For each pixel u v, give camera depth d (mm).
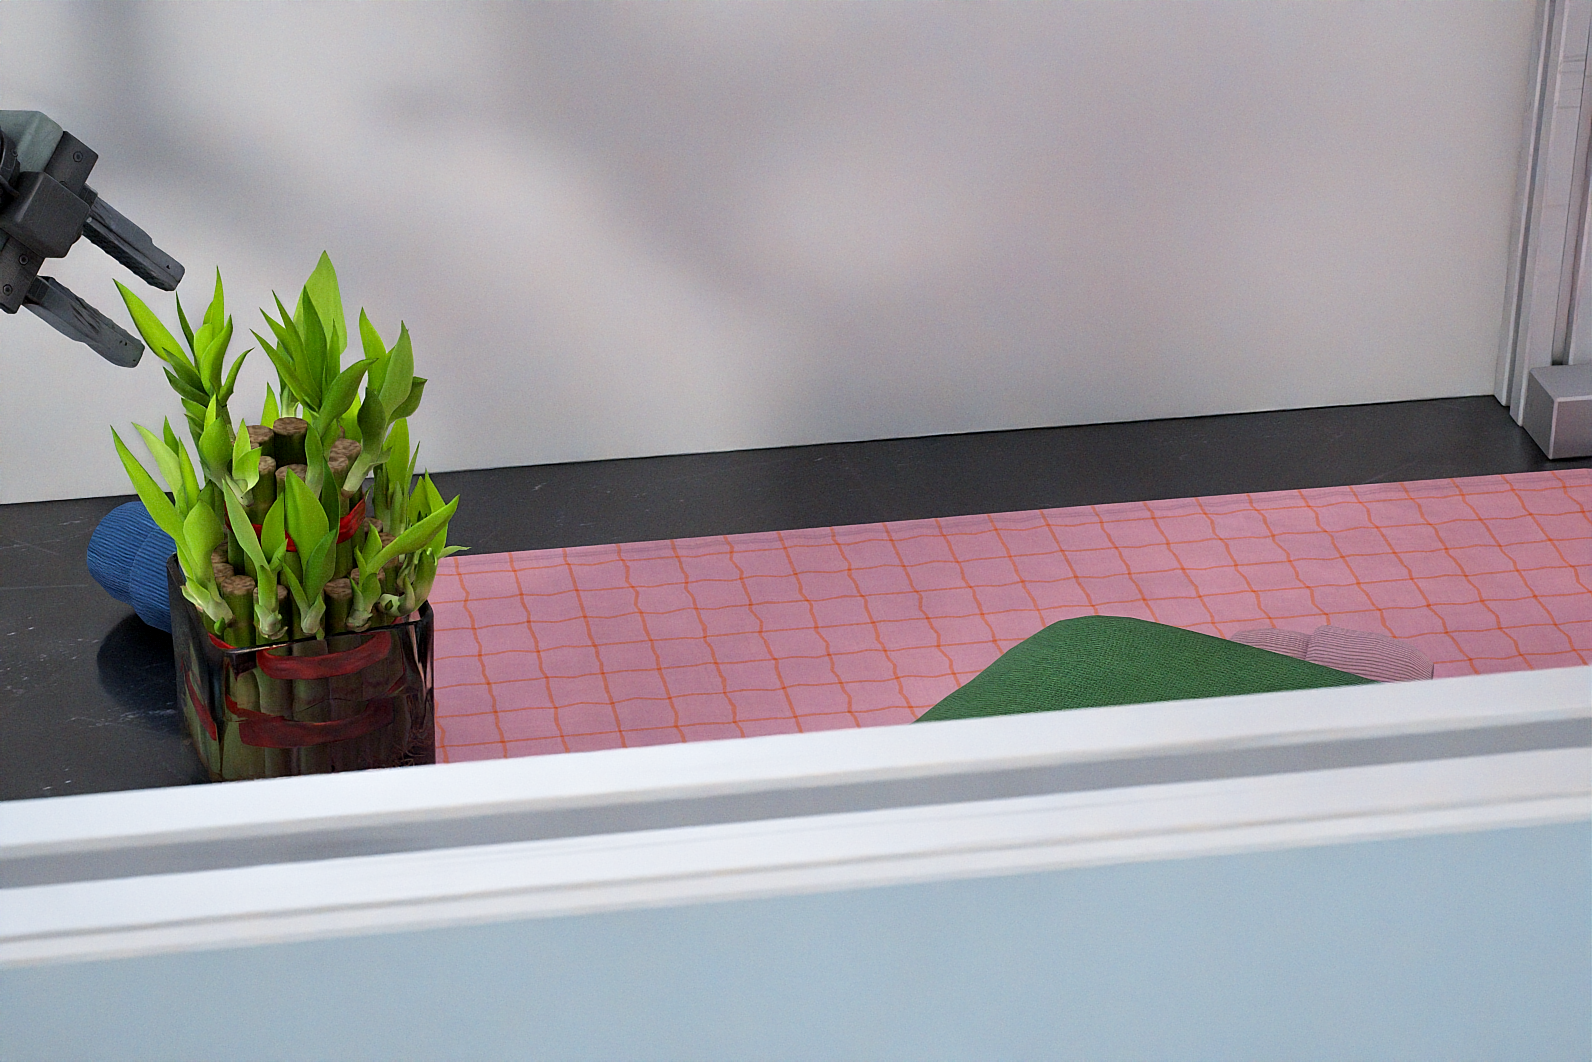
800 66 1992
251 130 1951
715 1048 609
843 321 2063
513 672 1875
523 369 2040
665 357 2052
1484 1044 638
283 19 1928
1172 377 2116
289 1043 594
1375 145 2075
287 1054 595
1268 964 622
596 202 2005
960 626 1921
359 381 1640
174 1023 588
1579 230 2085
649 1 1961
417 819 616
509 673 1874
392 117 1963
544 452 2064
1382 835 616
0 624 1909
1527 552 1998
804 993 608
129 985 584
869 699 1858
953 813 618
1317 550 1996
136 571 1872
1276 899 617
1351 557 1990
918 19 1993
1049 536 2005
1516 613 1942
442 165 1979
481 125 1974
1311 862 615
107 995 584
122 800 618
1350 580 1969
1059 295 2080
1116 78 2029
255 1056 594
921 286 2062
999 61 2012
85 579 1950
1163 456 2088
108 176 1948
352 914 590
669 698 1856
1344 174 2080
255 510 1685
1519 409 2121
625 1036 605
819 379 2075
